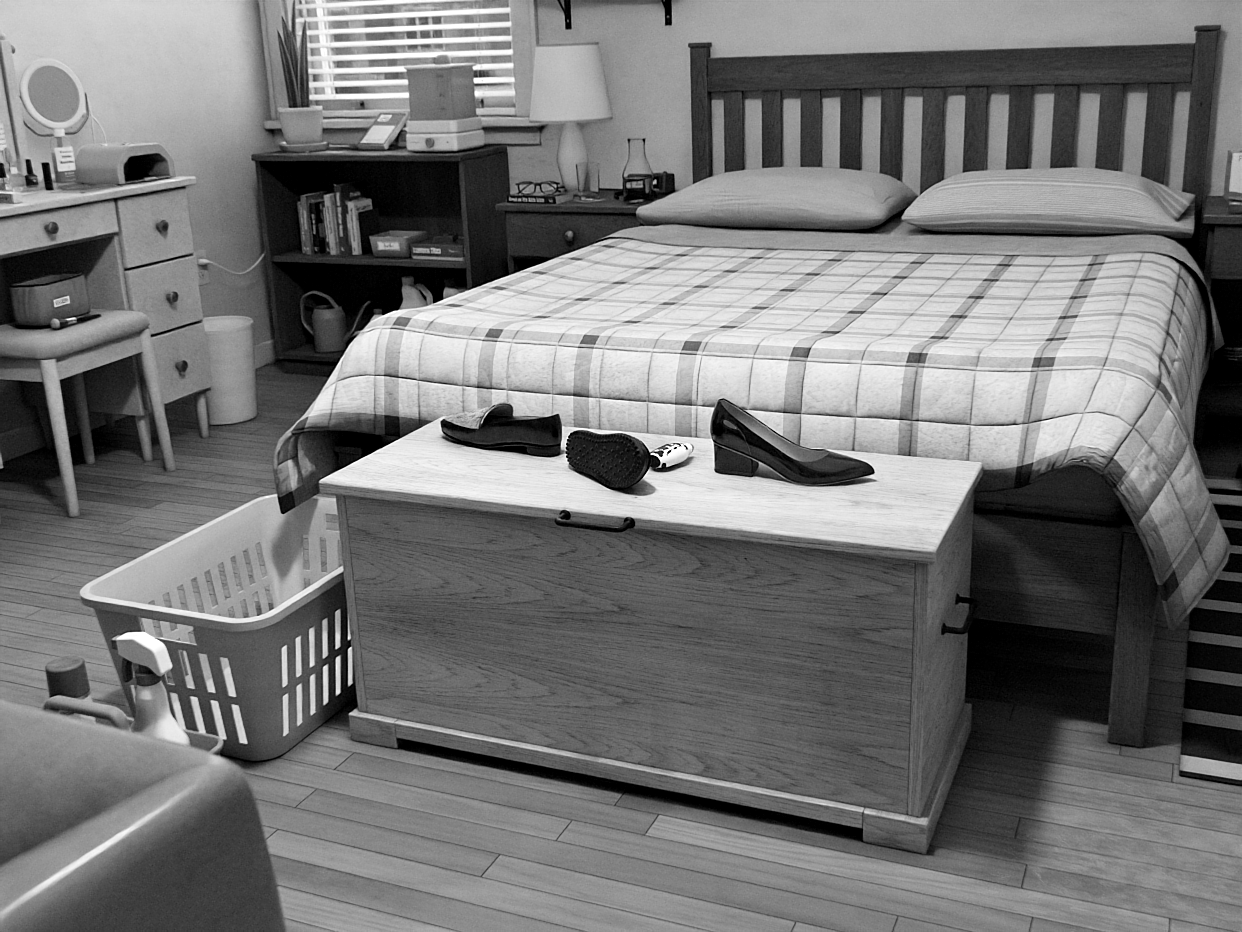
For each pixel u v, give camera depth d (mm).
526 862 1888
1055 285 2711
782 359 2208
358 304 4872
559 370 2356
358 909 1799
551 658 2038
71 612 2792
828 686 1865
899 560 1768
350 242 4542
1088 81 3670
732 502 1917
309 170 4760
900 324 2425
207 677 2455
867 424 2152
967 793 2014
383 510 2082
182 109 4389
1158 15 3602
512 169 4491
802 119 4016
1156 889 1778
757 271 3010
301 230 4615
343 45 4630
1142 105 3681
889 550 1744
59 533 3253
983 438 2078
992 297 2629
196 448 3902
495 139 4464
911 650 1799
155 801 715
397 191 4669
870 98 3962
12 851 742
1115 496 2062
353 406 2504
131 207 3598
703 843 1916
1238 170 3494
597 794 2049
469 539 2033
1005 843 1889
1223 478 3310
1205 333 2978
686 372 2266
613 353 2323
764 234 3529
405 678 2164
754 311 2586
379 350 2494
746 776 1962
